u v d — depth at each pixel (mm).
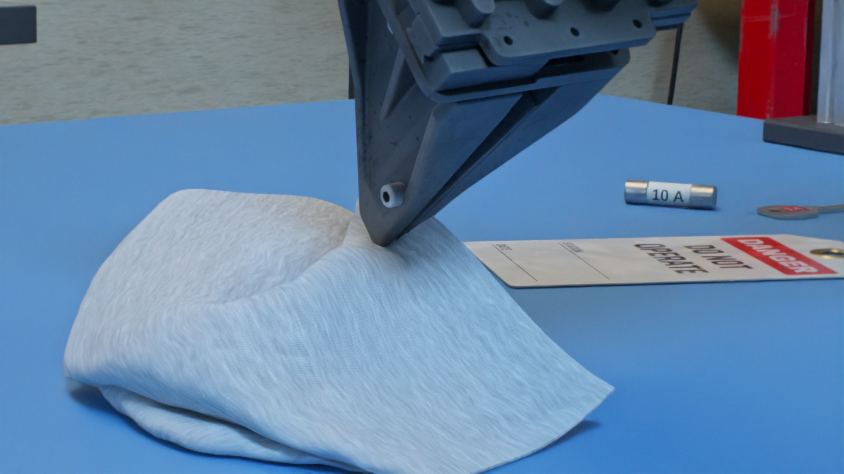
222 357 447
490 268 666
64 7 1976
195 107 2097
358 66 482
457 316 486
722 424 487
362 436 439
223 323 451
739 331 586
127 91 2040
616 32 439
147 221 542
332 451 436
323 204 551
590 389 473
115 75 2027
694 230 749
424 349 479
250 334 450
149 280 497
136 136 976
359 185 498
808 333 585
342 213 550
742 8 1303
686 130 1036
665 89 2552
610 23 439
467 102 430
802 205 810
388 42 474
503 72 427
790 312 613
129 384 468
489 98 434
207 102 2105
